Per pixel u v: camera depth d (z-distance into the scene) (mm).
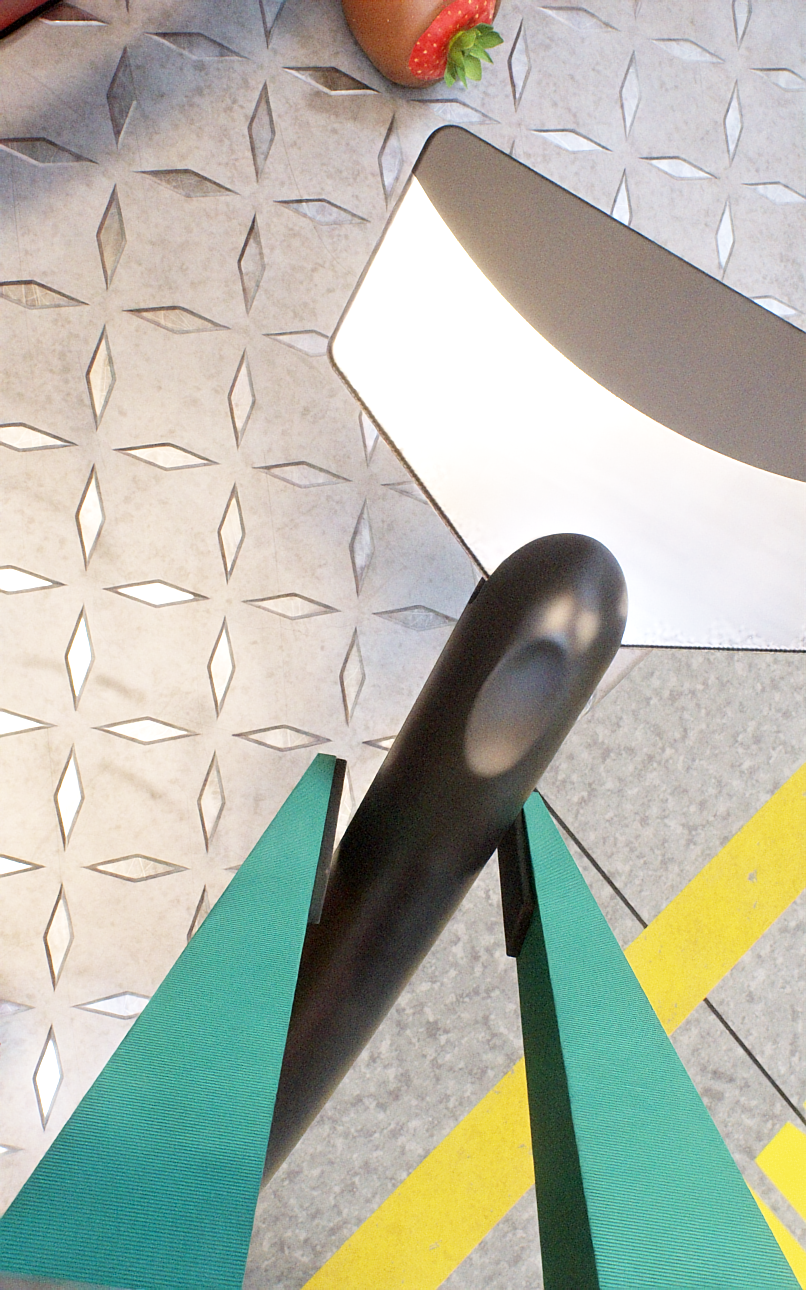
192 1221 94
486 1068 957
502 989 961
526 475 153
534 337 148
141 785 317
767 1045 1050
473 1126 954
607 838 991
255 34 323
